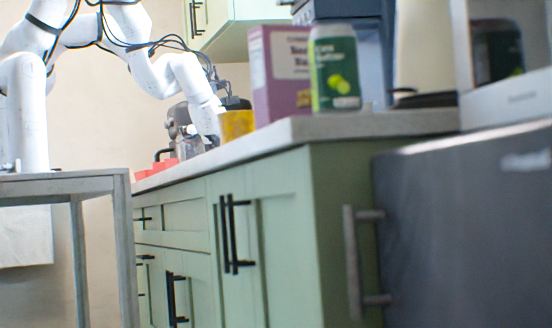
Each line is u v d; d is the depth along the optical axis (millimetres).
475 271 934
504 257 875
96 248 3880
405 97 1396
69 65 3899
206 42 3401
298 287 1345
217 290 1892
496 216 885
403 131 1245
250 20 3052
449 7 1375
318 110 1292
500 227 879
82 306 3276
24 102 2450
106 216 3897
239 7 3035
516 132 841
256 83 1418
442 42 1369
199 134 2851
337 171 1233
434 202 1018
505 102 1108
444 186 991
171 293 2257
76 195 3113
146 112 3960
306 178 1245
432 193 1022
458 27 1214
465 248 952
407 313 1111
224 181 1759
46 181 2318
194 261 2139
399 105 1390
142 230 3079
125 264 2359
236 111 2006
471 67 1188
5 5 3854
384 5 1838
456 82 1359
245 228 1612
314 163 1227
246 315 1686
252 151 1415
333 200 1230
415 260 1078
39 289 3818
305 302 1285
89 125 3903
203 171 1840
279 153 1429
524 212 835
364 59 1940
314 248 1228
